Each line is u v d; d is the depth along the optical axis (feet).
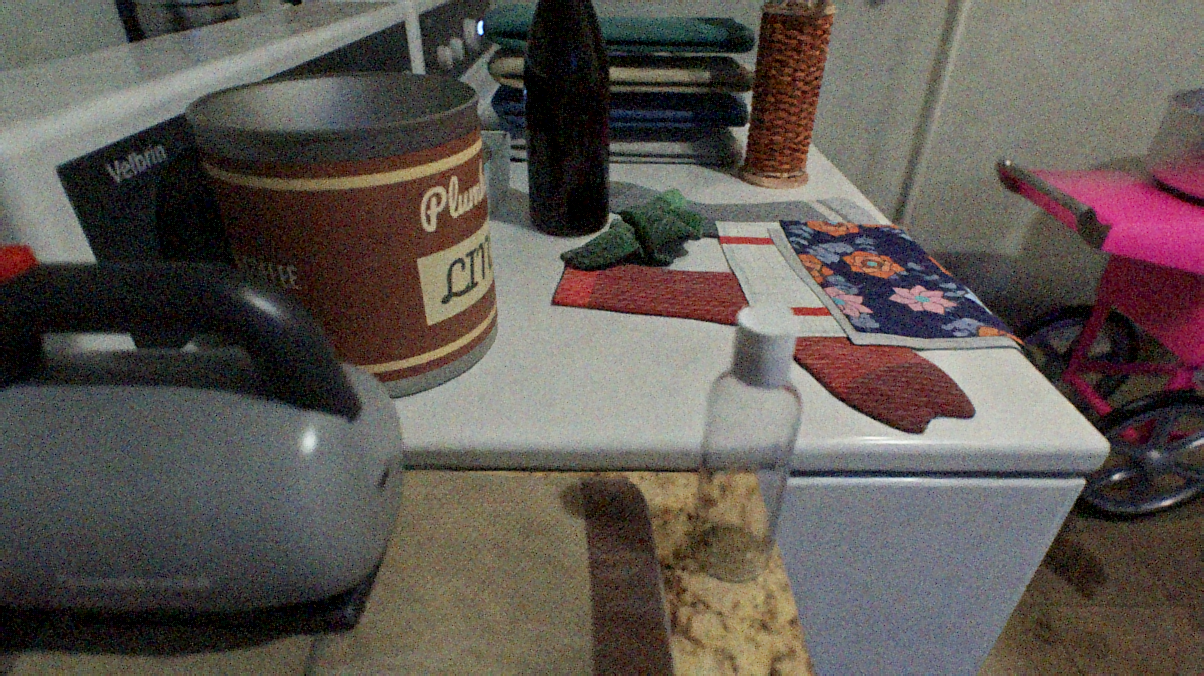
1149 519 5.065
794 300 1.657
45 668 0.828
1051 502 1.306
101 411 0.736
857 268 1.849
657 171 2.624
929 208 5.974
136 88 1.222
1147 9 5.095
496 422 1.263
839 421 1.278
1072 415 1.304
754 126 2.414
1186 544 4.859
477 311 1.371
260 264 1.168
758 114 2.393
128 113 1.172
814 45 2.206
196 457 0.711
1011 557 1.396
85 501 0.703
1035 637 4.194
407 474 1.027
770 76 2.286
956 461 1.244
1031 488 1.284
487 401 1.319
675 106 2.635
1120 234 3.890
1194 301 4.333
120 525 0.703
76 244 1.056
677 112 2.617
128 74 1.316
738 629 0.891
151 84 1.259
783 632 0.888
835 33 5.177
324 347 0.752
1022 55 5.271
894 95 5.435
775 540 1.025
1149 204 4.128
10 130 0.961
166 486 0.702
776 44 2.226
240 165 1.059
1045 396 1.357
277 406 0.750
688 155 2.708
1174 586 4.540
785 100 2.303
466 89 1.343
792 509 1.313
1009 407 1.323
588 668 0.808
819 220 2.142
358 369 0.877
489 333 1.446
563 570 0.938
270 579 0.739
